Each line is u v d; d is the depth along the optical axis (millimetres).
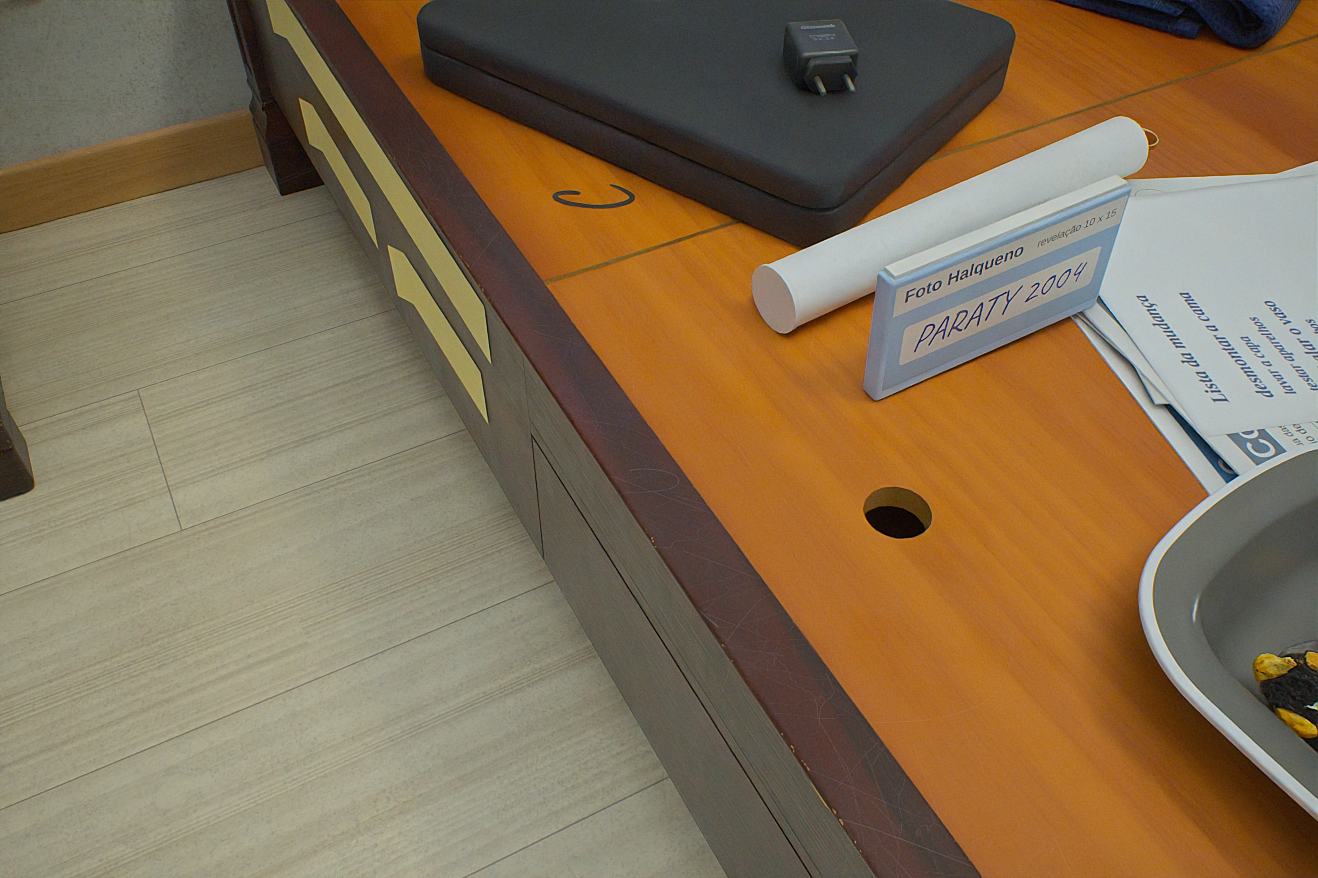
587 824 773
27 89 1166
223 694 843
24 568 923
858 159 681
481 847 762
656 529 526
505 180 756
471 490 982
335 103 885
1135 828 446
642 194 745
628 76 748
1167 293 662
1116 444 589
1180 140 790
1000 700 485
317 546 939
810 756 447
